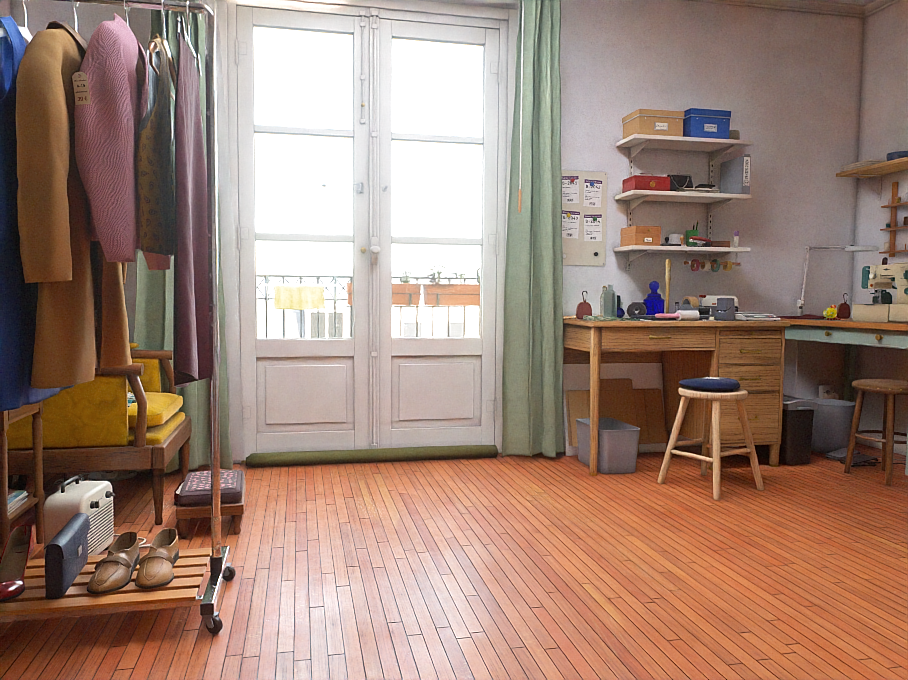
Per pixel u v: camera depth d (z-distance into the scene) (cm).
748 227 407.1
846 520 271.7
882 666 164.0
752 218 407.3
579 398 381.4
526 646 171.6
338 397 365.0
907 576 217.4
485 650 169.6
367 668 161.0
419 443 374.9
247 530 254.8
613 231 390.0
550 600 197.7
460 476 333.3
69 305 162.5
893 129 394.7
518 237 355.2
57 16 326.7
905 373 387.6
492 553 233.6
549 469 348.3
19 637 174.7
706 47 395.0
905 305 331.9
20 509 225.1
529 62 348.2
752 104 403.0
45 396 179.4
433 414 376.1
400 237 367.0
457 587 206.1
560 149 356.4
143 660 164.0
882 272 349.7
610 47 383.3
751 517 274.6
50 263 154.0
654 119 365.3
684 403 318.3
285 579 211.1
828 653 169.7
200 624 182.5
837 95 414.0
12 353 158.7
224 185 344.9
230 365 350.6
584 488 314.1
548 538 248.5
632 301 394.9
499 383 381.8
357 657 165.9
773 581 212.5
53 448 251.1
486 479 328.9
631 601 197.5
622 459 339.5
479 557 229.9
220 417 328.9
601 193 386.5
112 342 200.5
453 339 375.4
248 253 351.0
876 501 297.7
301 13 349.5
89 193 159.2
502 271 378.5
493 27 369.6
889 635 179.1
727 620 186.4
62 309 160.4
